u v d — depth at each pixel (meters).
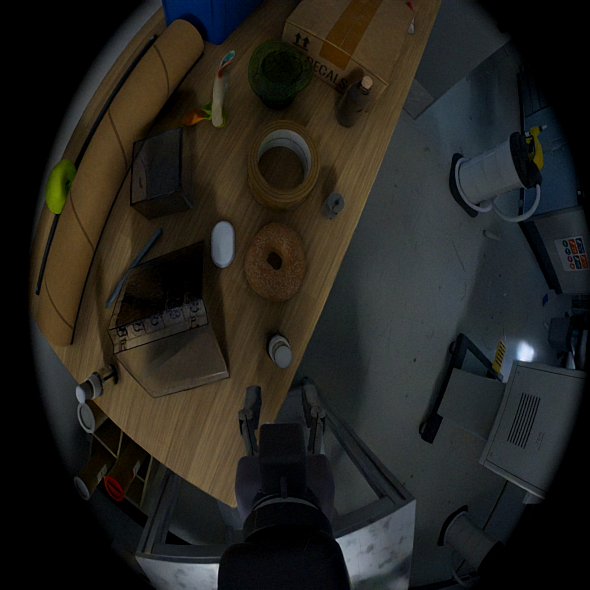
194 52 0.306
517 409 0.809
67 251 0.235
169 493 0.513
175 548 0.340
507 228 1.744
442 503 1.576
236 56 0.378
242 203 0.384
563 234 1.337
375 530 0.393
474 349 1.458
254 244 0.369
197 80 0.362
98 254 0.323
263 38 0.389
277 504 0.101
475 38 0.739
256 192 0.358
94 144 0.238
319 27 0.322
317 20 0.322
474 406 1.128
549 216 1.374
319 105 0.414
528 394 0.778
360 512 0.430
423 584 1.587
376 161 0.437
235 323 0.381
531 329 1.857
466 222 1.601
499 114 1.809
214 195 0.374
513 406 0.838
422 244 1.497
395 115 0.450
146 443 0.340
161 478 1.122
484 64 1.815
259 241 0.369
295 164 0.403
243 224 0.384
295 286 0.379
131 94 0.252
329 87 0.419
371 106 0.413
